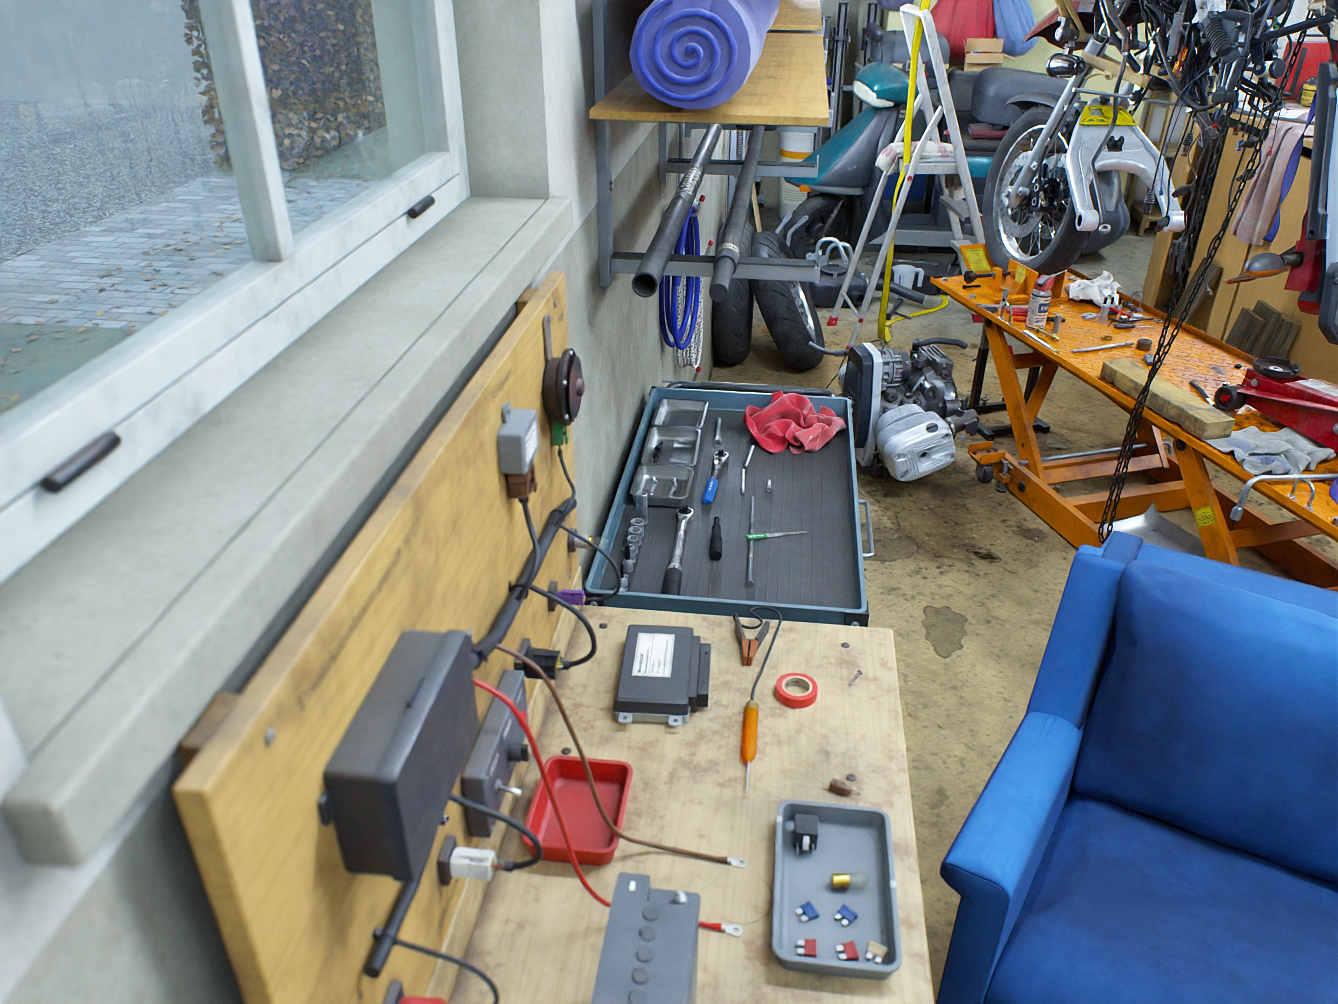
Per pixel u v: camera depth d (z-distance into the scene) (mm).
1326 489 2511
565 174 1367
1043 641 2858
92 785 435
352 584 654
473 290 976
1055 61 3272
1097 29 3307
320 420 726
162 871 538
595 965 996
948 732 2537
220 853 518
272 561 580
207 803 500
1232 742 1586
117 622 519
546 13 1210
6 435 552
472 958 1002
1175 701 1623
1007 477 3563
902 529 3372
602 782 1196
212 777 504
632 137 1901
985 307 3638
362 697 683
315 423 722
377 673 707
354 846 657
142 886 521
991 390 4363
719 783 1205
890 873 1058
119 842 498
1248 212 4047
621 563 1648
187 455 678
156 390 669
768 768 1227
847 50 6481
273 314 819
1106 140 3236
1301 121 3199
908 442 3328
